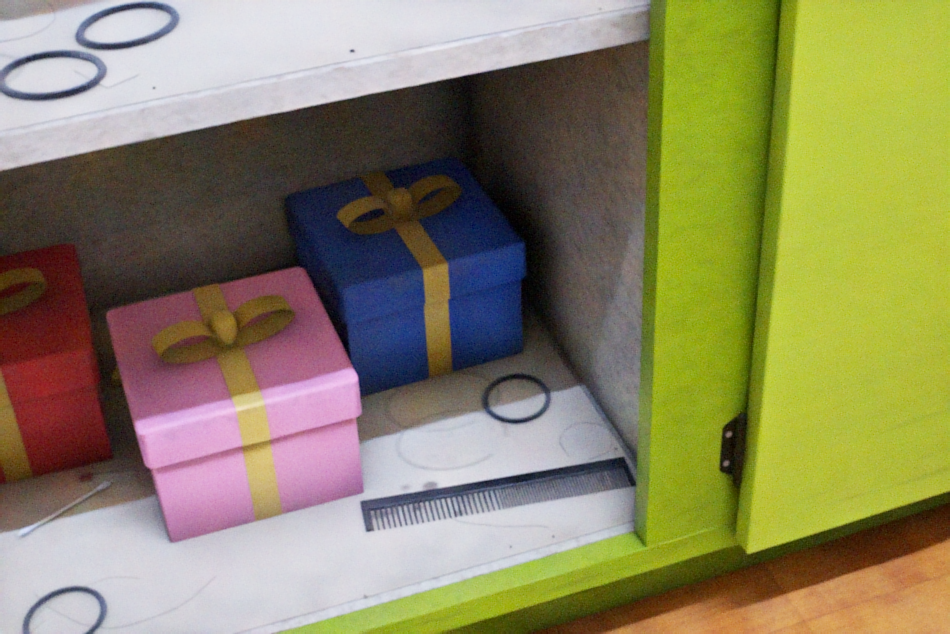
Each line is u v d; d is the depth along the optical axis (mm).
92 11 761
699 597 1040
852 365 874
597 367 1031
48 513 978
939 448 949
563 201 1017
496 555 933
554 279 1077
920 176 807
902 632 1005
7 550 951
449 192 1086
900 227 824
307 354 947
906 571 1051
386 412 1051
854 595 1035
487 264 1037
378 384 1065
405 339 1052
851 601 1030
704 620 1023
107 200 1119
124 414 1060
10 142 660
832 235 809
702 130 763
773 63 755
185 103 680
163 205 1138
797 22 722
